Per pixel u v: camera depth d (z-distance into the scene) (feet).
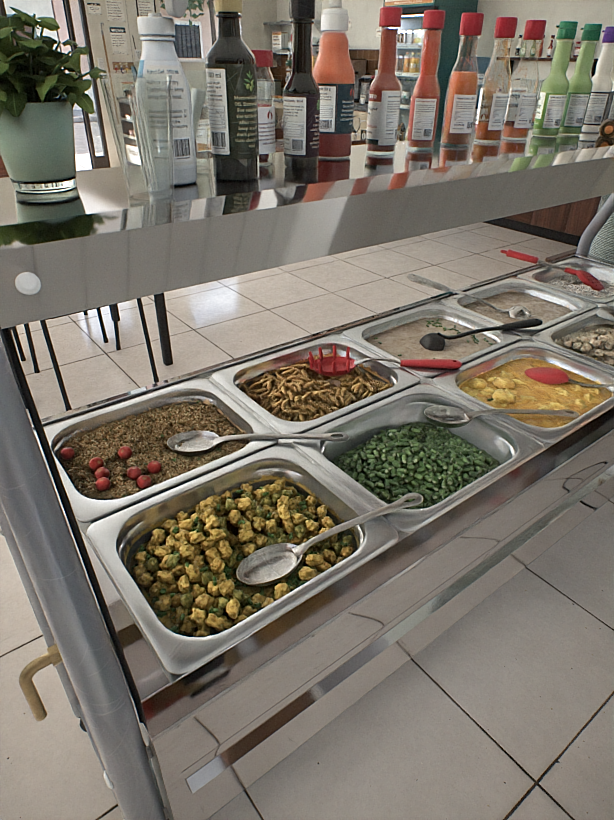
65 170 1.705
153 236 1.491
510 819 3.796
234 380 3.504
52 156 1.653
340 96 2.233
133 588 2.090
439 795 3.916
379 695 4.534
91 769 4.020
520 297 5.001
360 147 2.706
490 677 4.681
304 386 3.401
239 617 2.090
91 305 1.388
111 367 9.216
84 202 1.604
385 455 2.984
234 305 11.599
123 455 2.814
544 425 3.223
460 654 4.860
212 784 1.956
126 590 2.082
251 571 2.350
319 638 1.978
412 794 3.920
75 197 1.658
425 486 2.852
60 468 2.689
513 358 3.917
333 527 2.383
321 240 1.783
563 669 4.752
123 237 1.448
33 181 1.674
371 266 13.937
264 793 3.910
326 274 13.361
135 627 1.934
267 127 2.099
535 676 4.694
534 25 2.804
